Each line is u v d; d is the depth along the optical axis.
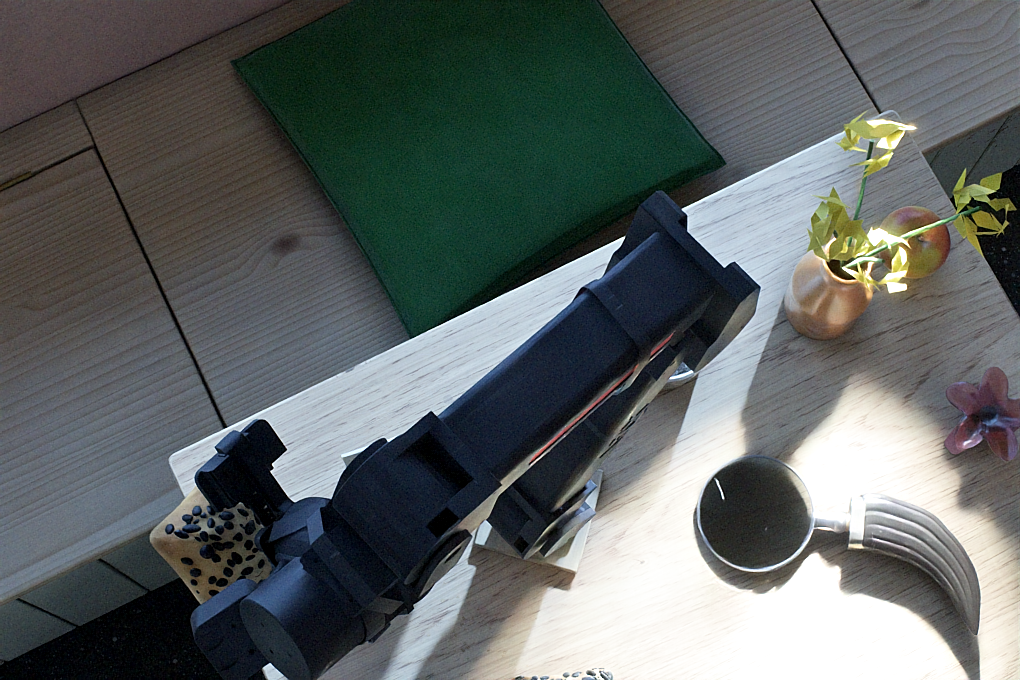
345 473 0.965
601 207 1.741
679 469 1.434
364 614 0.987
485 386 0.982
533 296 1.473
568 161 1.738
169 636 2.126
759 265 1.482
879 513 1.400
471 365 1.456
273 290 1.776
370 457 0.949
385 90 1.745
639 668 1.390
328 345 1.761
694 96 1.838
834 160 1.509
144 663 2.116
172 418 1.739
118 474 1.723
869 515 1.399
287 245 1.789
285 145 1.819
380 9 1.784
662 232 1.039
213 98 1.833
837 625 1.400
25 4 1.629
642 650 1.394
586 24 1.784
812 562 1.414
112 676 2.112
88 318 1.767
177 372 1.752
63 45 1.729
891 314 1.471
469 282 1.717
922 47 1.856
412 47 1.758
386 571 0.985
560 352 0.997
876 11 1.867
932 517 1.400
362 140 1.739
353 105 1.747
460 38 1.763
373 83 1.748
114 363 1.754
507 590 1.406
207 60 1.845
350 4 1.800
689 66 1.847
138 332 1.763
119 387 1.747
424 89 1.743
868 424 1.445
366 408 1.446
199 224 1.795
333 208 1.801
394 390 1.450
